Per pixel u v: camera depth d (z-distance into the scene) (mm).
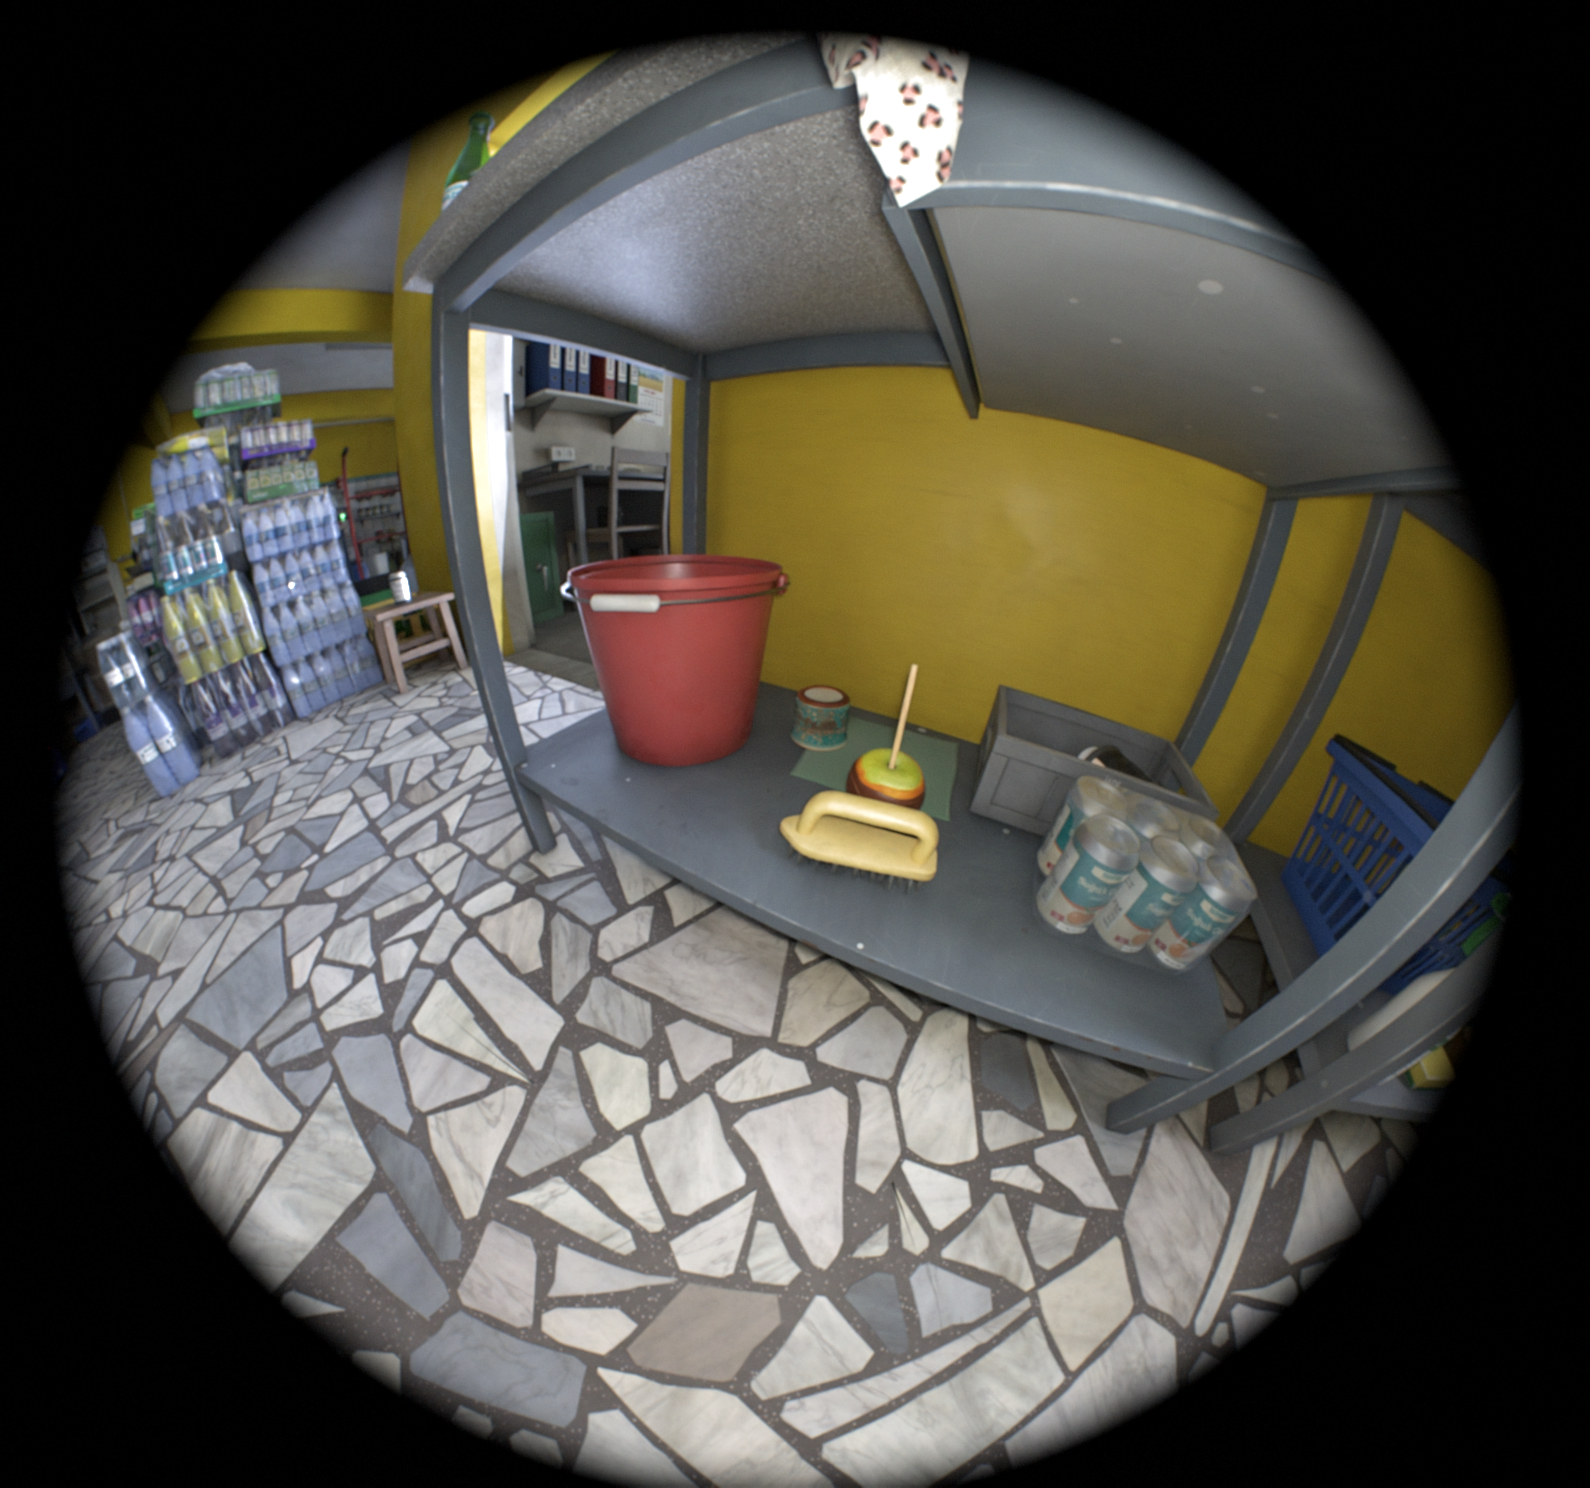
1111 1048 251
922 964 327
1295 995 161
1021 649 603
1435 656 193
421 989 391
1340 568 266
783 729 662
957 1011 453
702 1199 270
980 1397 101
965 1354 140
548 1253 199
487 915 510
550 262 216
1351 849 322
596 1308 167
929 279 152
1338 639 276
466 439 305
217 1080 171
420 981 399
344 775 730
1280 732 414
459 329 228
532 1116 307
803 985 484
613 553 1763
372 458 4224
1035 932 353
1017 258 116
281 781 672
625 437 2191
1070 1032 265
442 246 140
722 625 449
